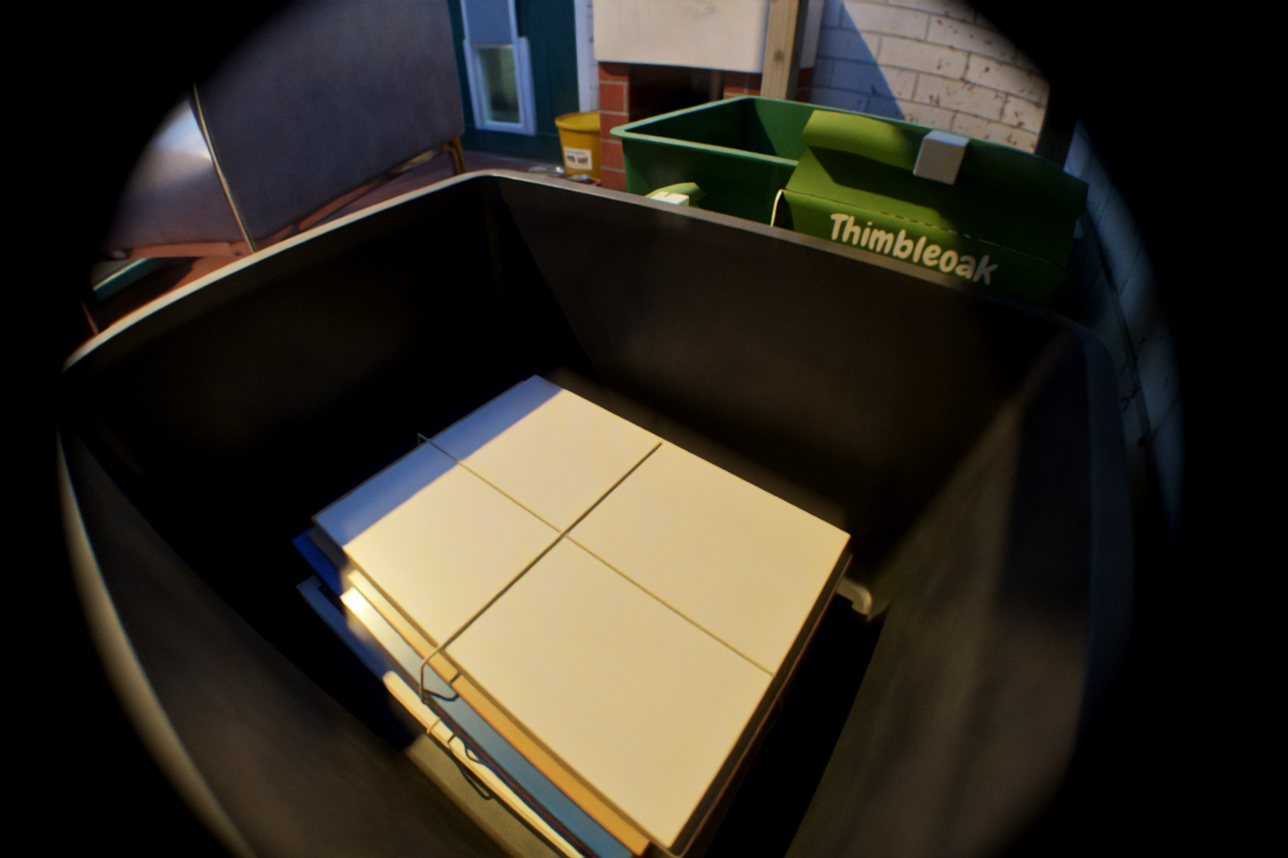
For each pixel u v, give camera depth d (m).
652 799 0.239
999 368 0.291
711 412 0.452
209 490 0.352
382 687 0.390
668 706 0.274
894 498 0.386
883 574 0.428
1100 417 0.199
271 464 0.389
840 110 0.738
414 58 0.875
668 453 0.424
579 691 0.280
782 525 0.370
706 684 0.283
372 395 0.447
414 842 0.197
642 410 0.504
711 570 0.340
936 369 0.316
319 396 0.404
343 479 0.452
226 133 0.557
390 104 0.849
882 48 1.090
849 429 0.379
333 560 0.356
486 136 2.081
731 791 0.301
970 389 0.309
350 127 0.769
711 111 0.727
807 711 0.376
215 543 0.367
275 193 0.662
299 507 0.423
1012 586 0.198
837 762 0.285
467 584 0.329
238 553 0.387
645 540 0.358
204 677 0.165
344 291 0.390
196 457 0.336
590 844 0.240
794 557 0.349
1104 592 0.137
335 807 0.164
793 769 0.346
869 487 0.395
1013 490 0.254
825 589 0.338
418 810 0.248
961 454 0.335
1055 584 0.164
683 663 0.293
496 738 0.279
